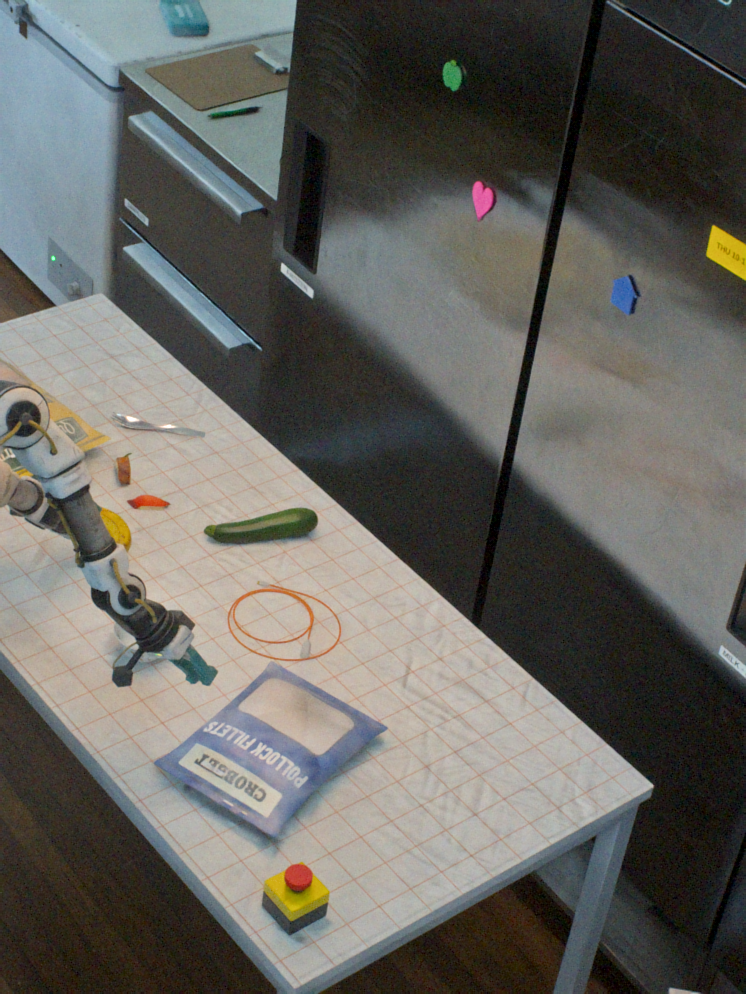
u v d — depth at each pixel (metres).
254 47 4.766
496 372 3.364
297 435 3.982
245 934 2.771
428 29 3.241
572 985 3.360
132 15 4.914
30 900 3.790
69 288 5.184
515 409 3.364
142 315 4.903
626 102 2.904
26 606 3.248
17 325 3.889
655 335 3.002
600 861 3.181
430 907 2.841
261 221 4.303
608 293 3.063
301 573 3.393
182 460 3.606
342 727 3.031
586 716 3.442
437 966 3.776
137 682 3.136
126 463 3.505
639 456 3.117
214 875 2.842
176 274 4.695
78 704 3.083
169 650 2.846
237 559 3.403
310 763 2.967
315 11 3.493
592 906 3.239
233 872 2.850
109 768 2.983
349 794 2.997
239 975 3.706
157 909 3.808
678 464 3.045
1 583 3.285
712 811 3.229
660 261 2.944
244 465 3.615
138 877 3.865
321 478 3.954
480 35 3.135
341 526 3.507
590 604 3.337
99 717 3.066
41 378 3.758
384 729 3.074
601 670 3.366
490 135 3.189
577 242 3.088
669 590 3.153
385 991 3.715
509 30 3.074
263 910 2.801
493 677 3.240
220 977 3.698
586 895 3.242
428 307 3.473
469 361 3.419
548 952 3.833
